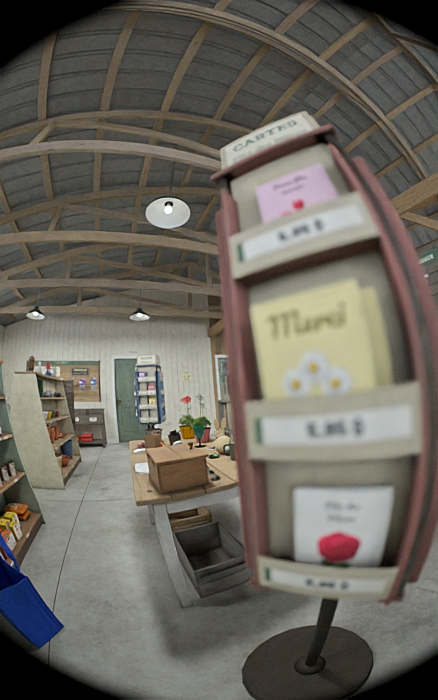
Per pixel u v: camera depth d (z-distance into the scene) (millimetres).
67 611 305
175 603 592
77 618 291
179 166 2280
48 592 368
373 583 135
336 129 1730
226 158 391
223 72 981
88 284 2938
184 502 739
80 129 1101
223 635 391
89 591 521
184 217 1711
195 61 786
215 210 3596
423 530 141
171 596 643
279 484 276
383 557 169
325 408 218
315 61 437
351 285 205
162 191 2498
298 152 306
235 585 746
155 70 777
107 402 4627
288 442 235
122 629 331
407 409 170
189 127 1674
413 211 1468
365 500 195
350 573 157
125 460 3247
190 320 6026
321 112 1531
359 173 227
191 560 982
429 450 164
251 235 291
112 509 1578
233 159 378
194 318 6080
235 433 324
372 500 190
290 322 242
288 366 245
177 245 2448
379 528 175
